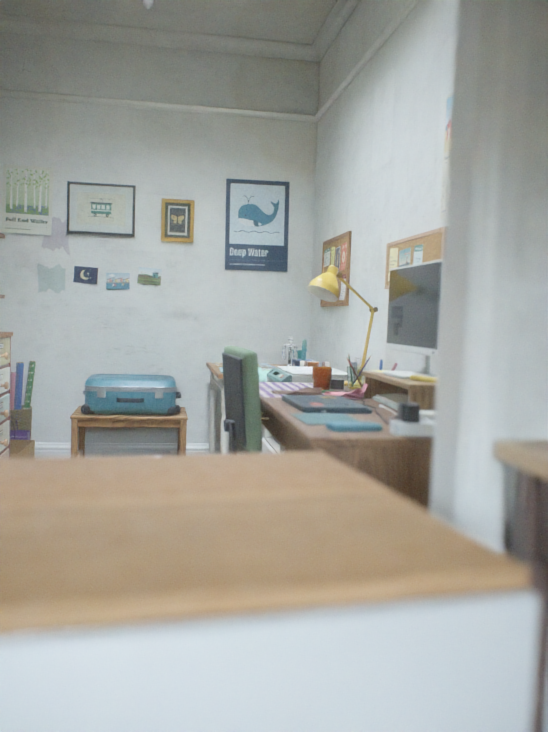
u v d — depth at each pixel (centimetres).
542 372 107.5
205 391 462.9
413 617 65.5
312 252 467.0
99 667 57.6
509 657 68.9
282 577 66.4
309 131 460.4
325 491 99.5
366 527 83.1
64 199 439.4
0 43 426.5
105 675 57.8
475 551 75.9
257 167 456.9
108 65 437.3
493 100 101.8
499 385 104.7
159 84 443.1
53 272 441.8
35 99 431.9
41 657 56.2
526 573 71.1
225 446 369.9
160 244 450.9
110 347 450.9
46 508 86.3
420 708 66.5
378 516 87.9
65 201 439.6
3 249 436.0
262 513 87.4
